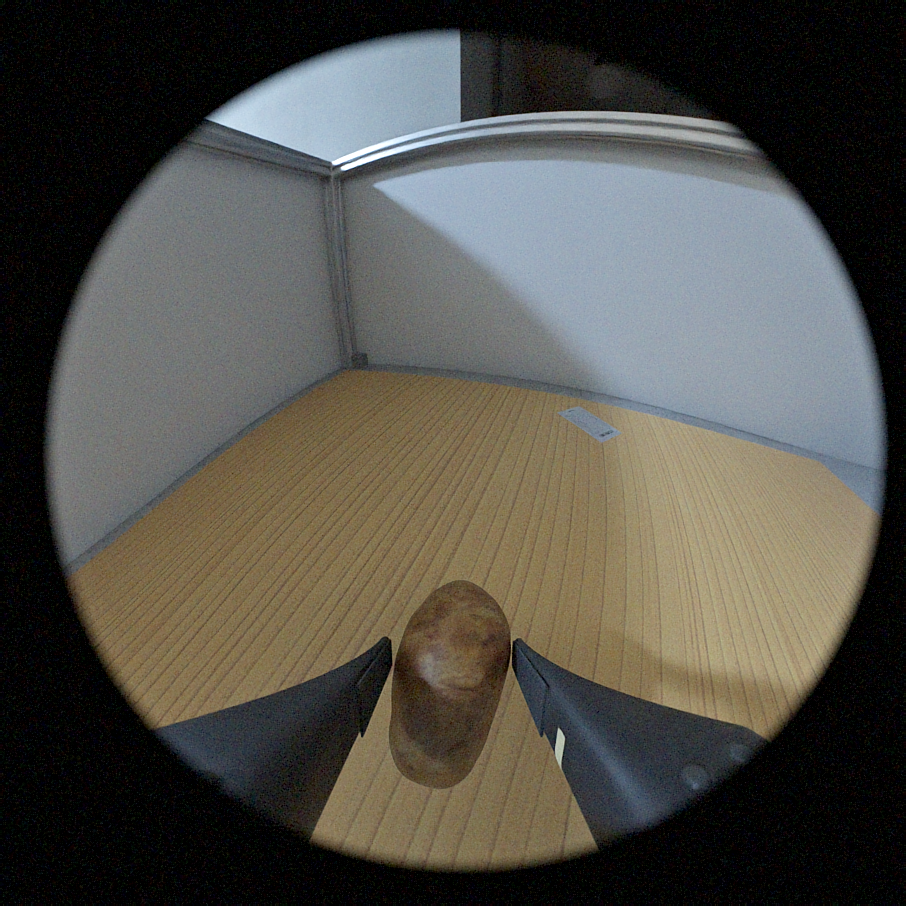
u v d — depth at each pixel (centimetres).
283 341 55.7
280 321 52.8
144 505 29.5
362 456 42.0
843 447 37.7
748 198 25.4
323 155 67.1
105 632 13.5
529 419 51.1
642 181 32.0
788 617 15.9
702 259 35.8
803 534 23.8
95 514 21.7
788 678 11.8
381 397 59.4
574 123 28.0
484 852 7.4
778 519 27.0
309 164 37.7
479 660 8.9
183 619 17.3
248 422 51.4
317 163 39.5
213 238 30.3
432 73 43.6
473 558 27.8
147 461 29.7
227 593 21.0
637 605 21.6
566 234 44.4
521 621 21.8
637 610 21.2
